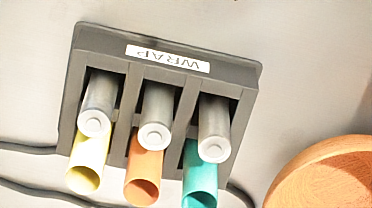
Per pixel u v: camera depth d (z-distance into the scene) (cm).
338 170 44.9
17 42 41.3
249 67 41.3
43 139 45.2
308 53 41.2
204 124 37.8
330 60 41.4
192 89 39.3
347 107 43.2
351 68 41.7
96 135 36.5
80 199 47.4
